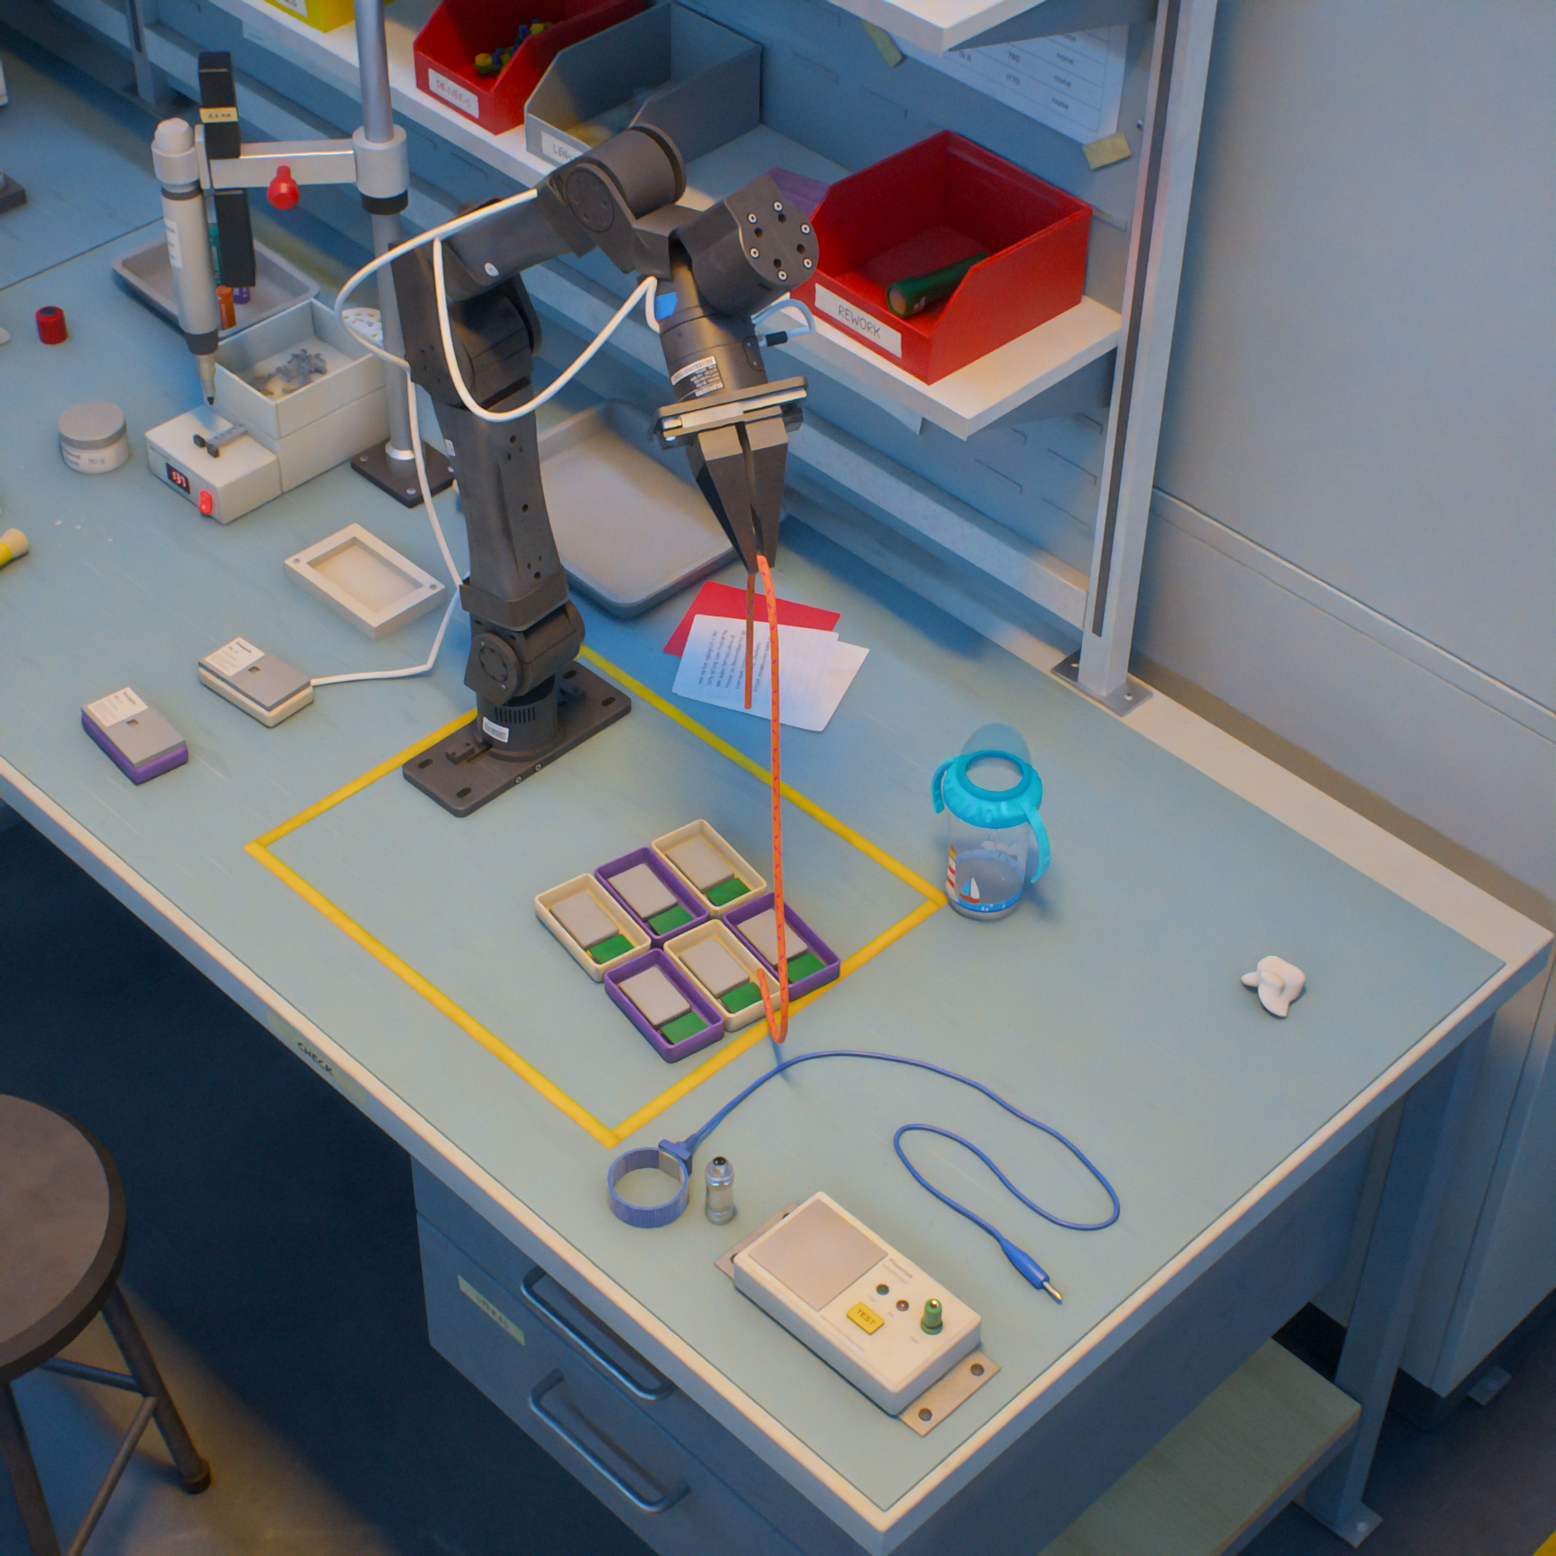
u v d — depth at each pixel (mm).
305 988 2133
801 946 2160
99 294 2803
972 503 2424
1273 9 2079
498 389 2086
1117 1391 2214
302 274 2782
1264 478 2312
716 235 1823
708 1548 2168
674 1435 2114
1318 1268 2429
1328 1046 2110
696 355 1868
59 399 2674
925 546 2498
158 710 2357
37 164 2978
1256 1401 2574
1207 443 2340
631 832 2262
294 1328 2855
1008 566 2397
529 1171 2009
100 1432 2761
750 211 1812
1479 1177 2532
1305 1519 2716
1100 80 2086
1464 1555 2691
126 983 3193
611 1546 2680
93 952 3226
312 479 2591
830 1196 1998
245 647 2381
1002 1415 1871
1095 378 2204
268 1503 2707
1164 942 2185
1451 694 2277
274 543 2522
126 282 2796
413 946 2167
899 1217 1986
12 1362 2247
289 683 2349
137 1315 2863
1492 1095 2468
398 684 2387
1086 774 2322
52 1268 2297
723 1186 1951
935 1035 2111
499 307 2078
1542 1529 2713
